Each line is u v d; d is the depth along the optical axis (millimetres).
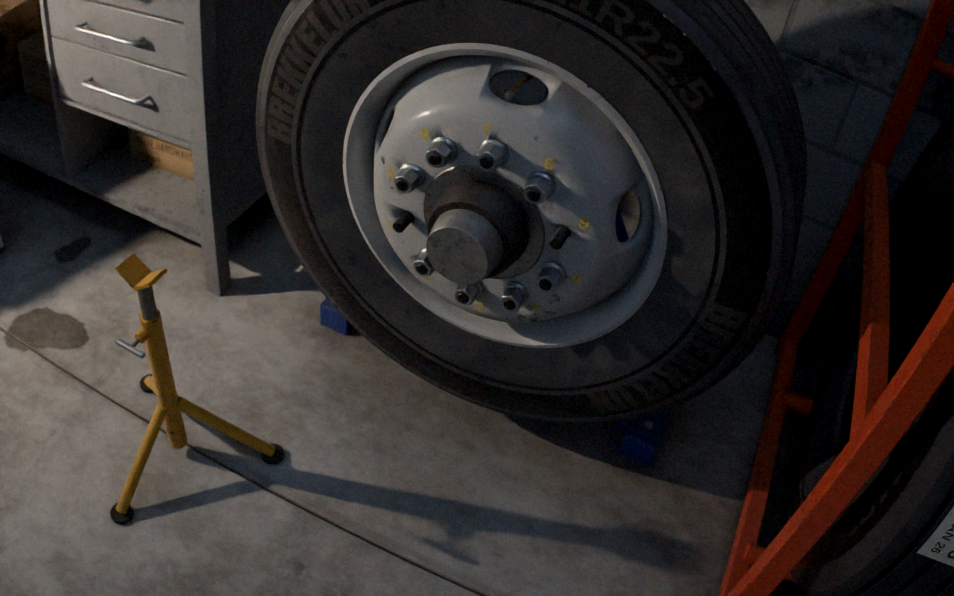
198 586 1444
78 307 1934
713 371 1370
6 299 1914
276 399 1817
